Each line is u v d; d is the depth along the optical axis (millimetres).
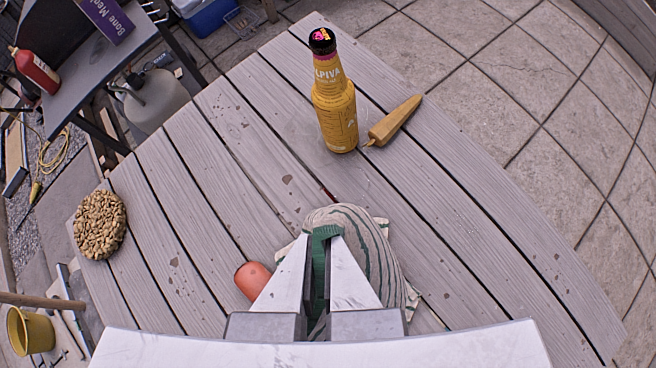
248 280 448
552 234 405
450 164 464
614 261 952
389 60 1393
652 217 950
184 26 1706
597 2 1209
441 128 484
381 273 205
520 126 1202
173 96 1086
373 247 175
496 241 418
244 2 1685
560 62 1269
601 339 334
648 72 1133
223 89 573
